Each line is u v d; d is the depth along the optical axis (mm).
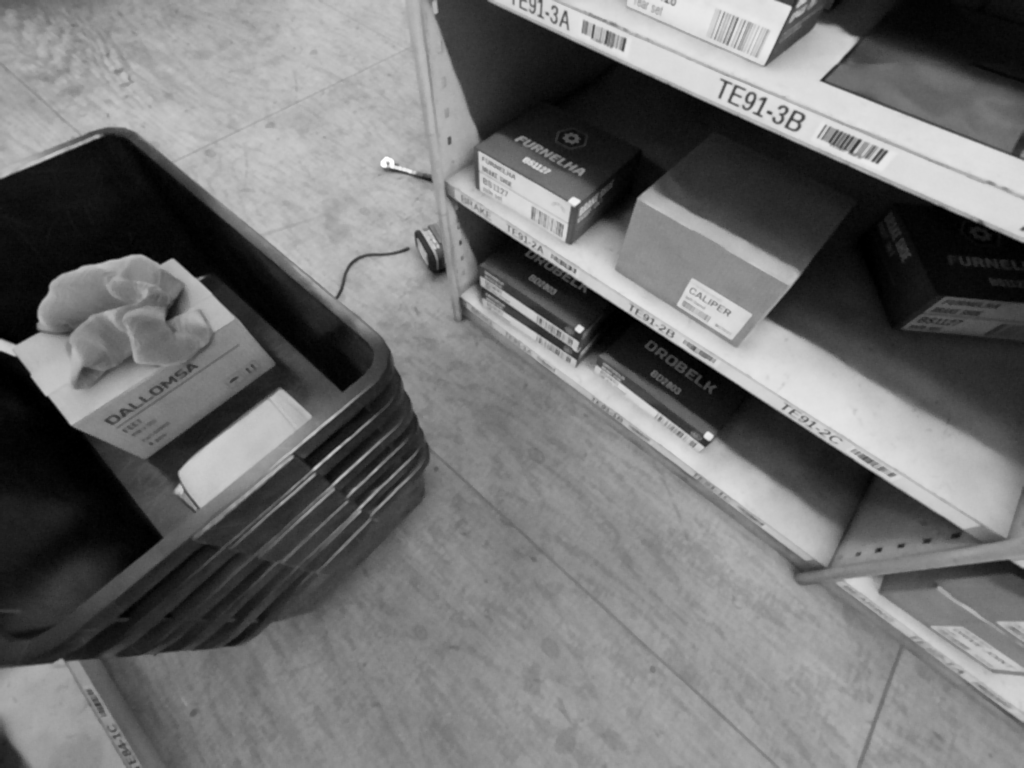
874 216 861
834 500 946
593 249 796
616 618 904
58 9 1979
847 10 503
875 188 901
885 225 765
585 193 740
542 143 801
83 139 667
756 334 716
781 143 964
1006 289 665
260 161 1548
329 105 1720
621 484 1038
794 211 638
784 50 451
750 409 1044
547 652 872
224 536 437
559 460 1062
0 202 637
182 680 834
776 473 970
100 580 499
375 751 792
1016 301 654
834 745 819
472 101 810
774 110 430
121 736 742
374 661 856
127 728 772
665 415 981
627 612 910
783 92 420
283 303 673
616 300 766
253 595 568
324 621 885
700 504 1022
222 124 1639
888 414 654
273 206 1444
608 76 1072
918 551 698
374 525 742
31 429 639
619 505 1015
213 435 736
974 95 425
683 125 986
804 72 438
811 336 718
